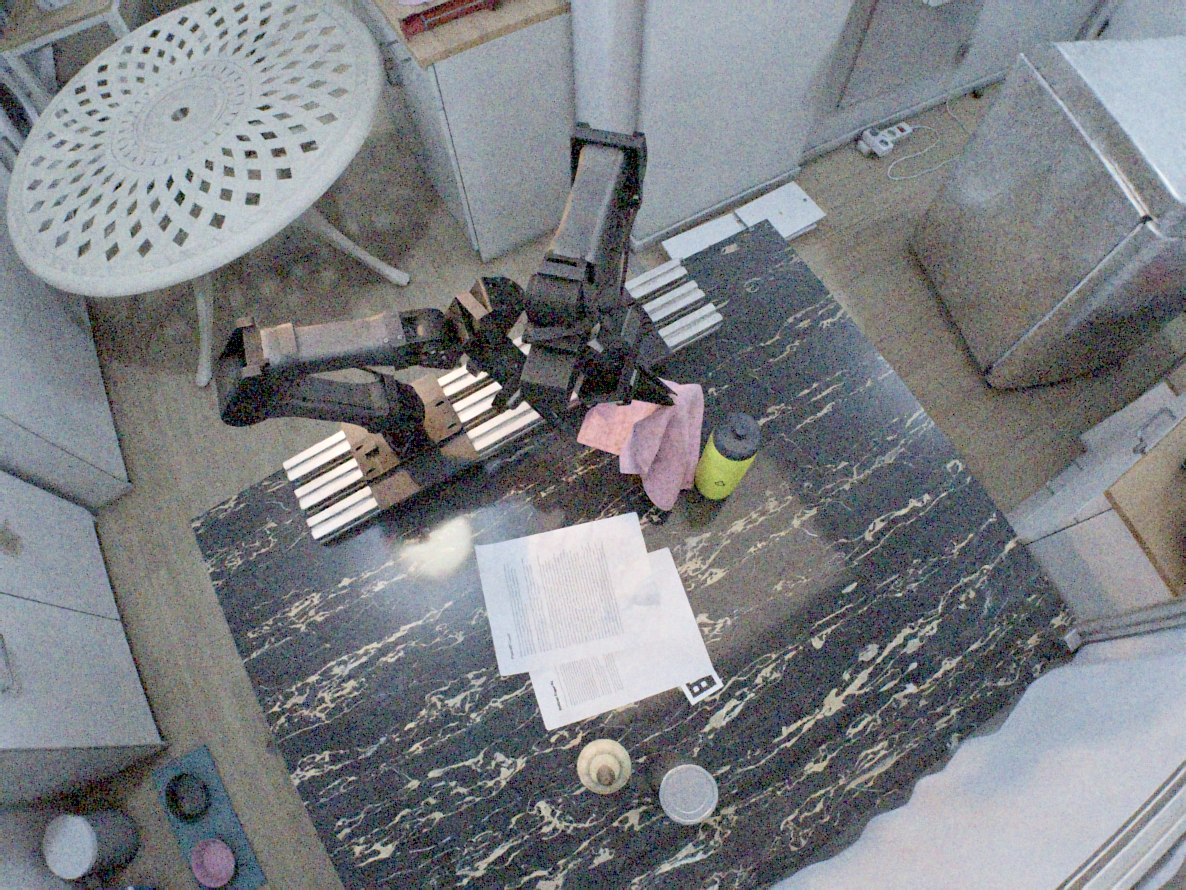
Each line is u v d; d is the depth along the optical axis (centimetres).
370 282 233.2
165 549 199.5
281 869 166.2
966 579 109.9
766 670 105.6
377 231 241.3
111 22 189.1
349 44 179.9
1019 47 255.0
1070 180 153.0
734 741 101.7
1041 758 78.1
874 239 237.0
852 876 84.2
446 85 163.1
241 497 117.3
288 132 167.5
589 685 105.2
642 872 94.9
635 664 106.2
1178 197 125.4
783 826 96.8
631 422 117.1
